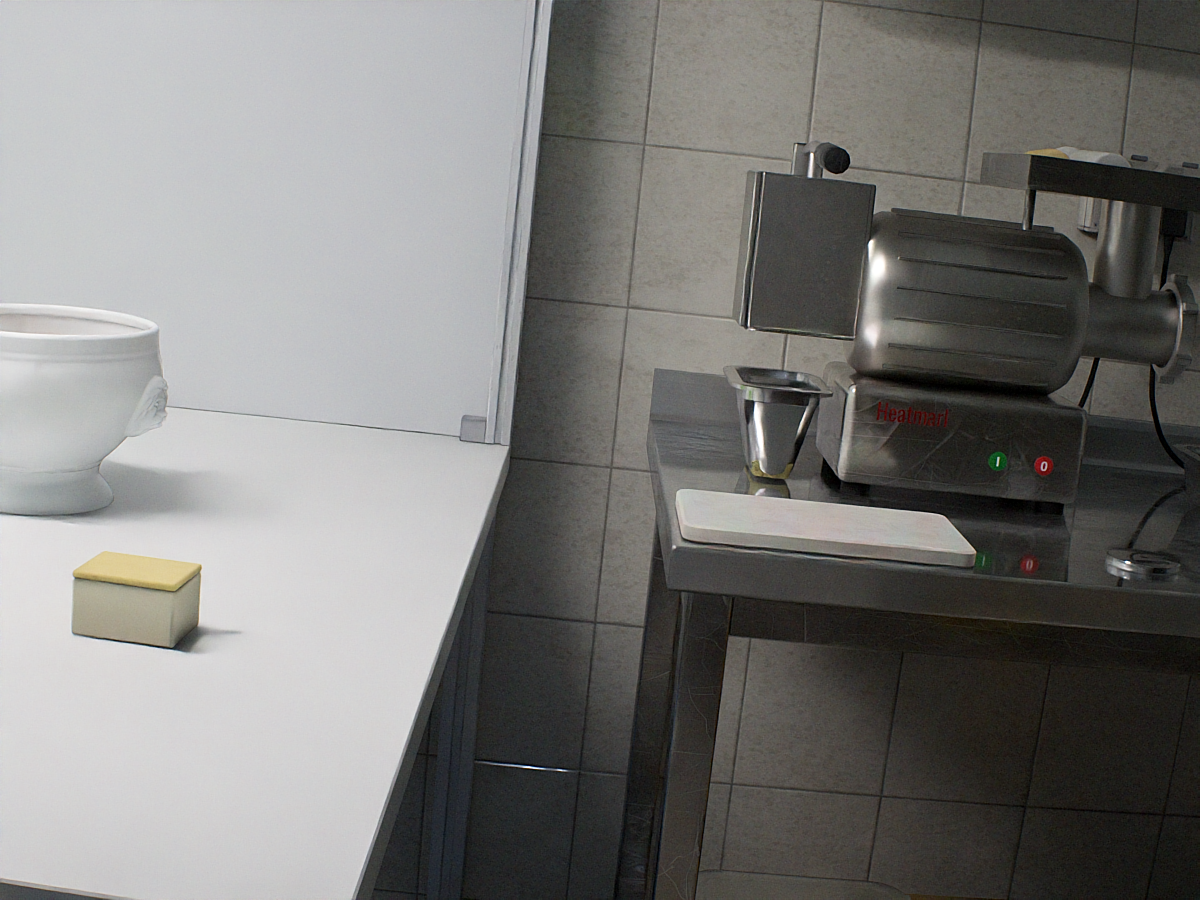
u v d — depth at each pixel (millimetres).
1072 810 2245
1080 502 1862
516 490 2173
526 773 2237
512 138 1986
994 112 2090
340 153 1991
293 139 1989
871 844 2253
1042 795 2242
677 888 1537
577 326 2138
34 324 1593
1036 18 2069
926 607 1471
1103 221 1804
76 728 970
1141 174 1691
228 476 1693
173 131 1988
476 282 2015
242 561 1381
